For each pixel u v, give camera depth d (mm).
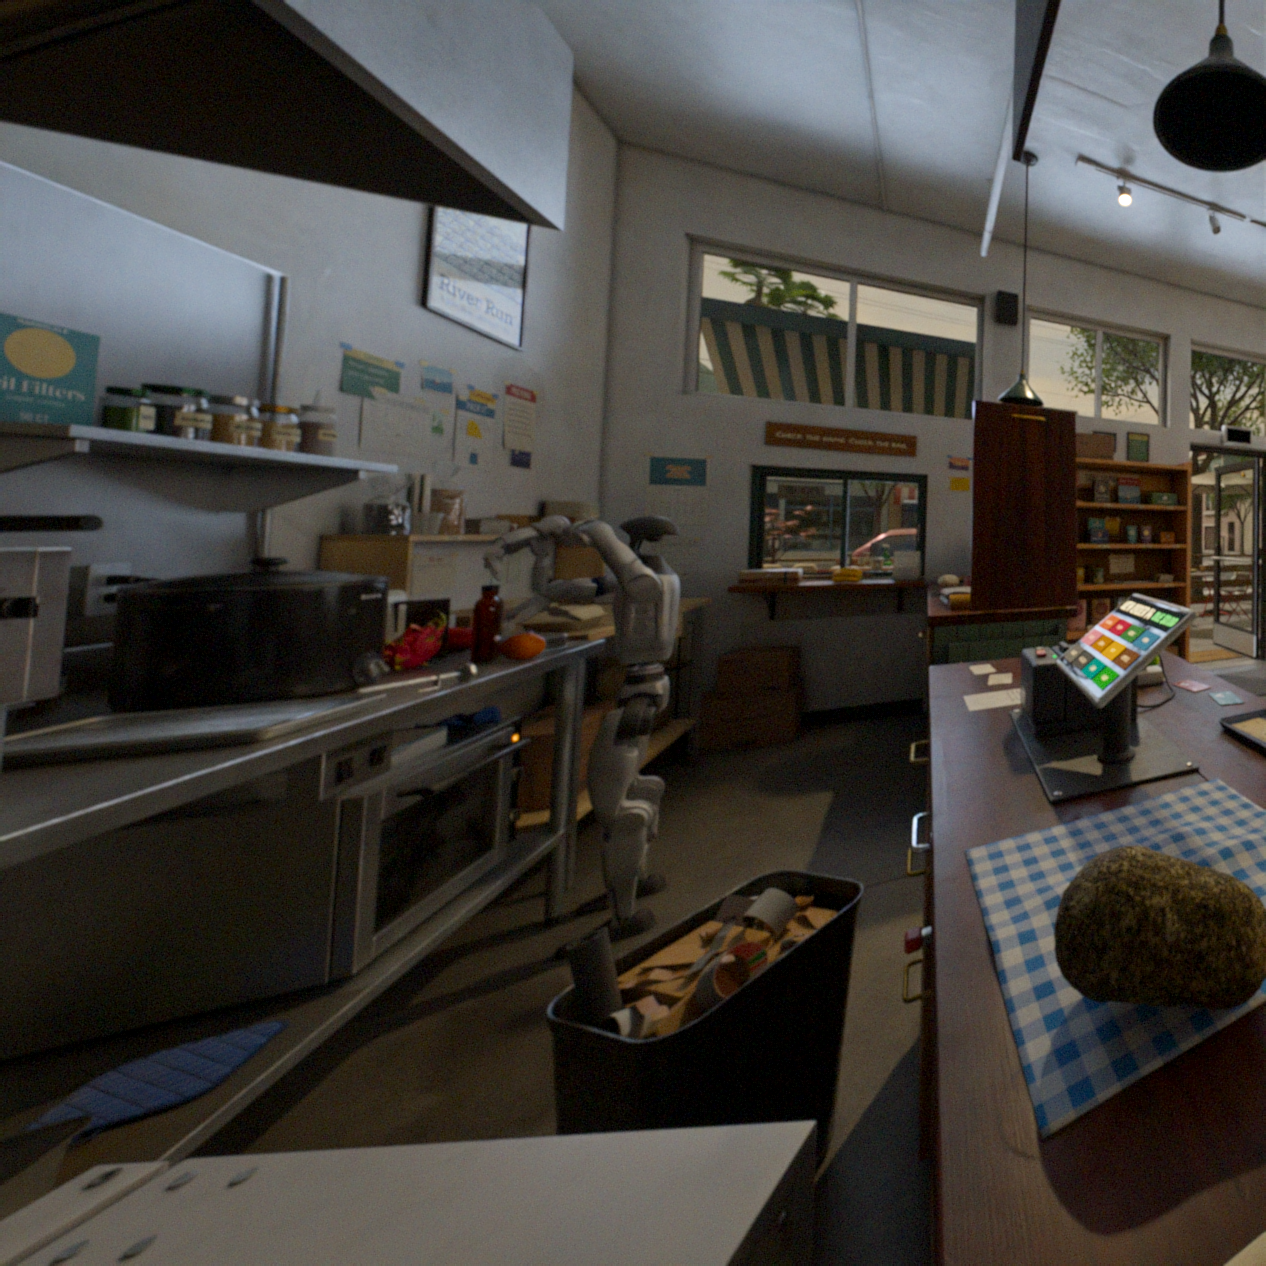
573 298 2767
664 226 3197
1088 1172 294
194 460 1335
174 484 1320
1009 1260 258
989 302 4070
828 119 2937
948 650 2260
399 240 1861
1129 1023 383
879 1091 1208
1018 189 3518
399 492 1888
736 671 3100
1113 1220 273
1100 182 3439
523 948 1610
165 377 1298
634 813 1667
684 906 1797
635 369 3119
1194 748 882
